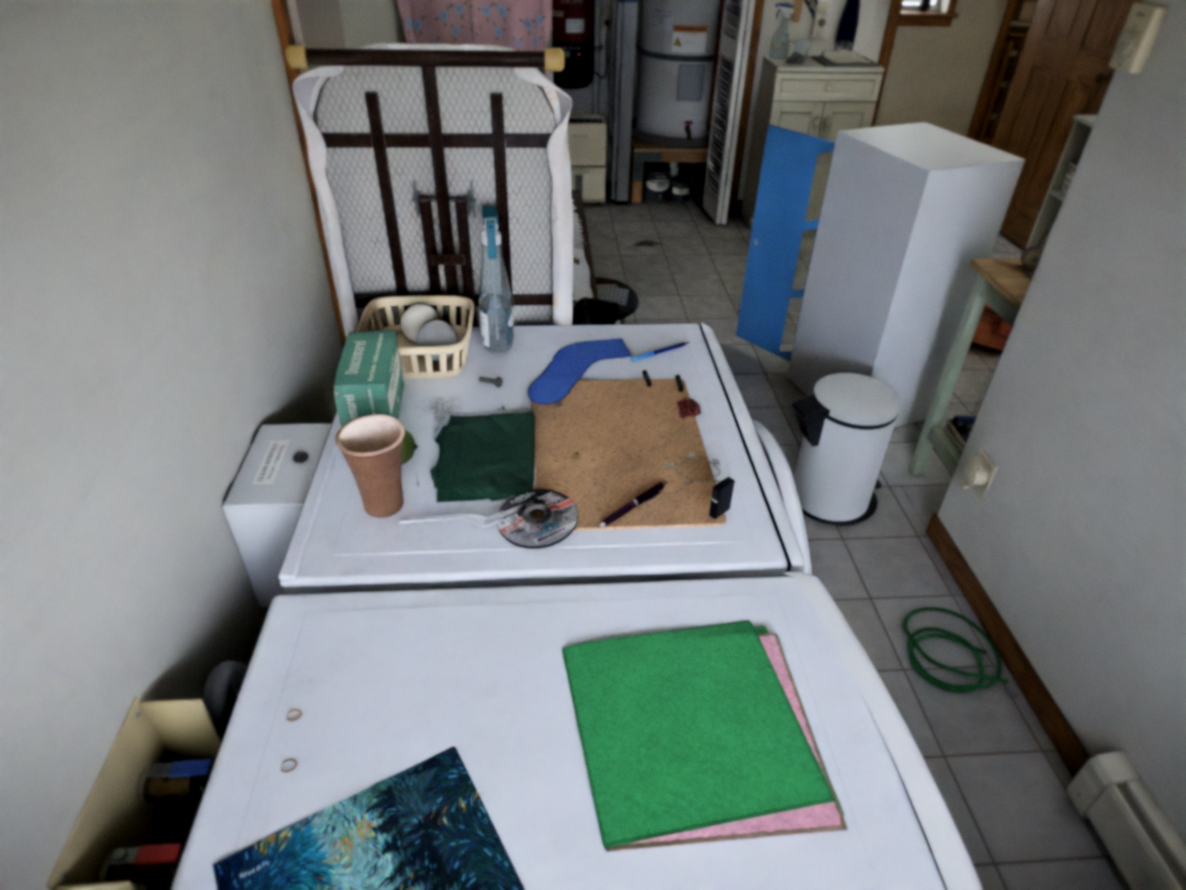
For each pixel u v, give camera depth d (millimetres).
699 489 1130
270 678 852
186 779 873
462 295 1540
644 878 691
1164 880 1478
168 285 973
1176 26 1481
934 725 1916
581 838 718
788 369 3278
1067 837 1698
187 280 1026
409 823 724
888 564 2361
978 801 1760
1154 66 1535
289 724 806
